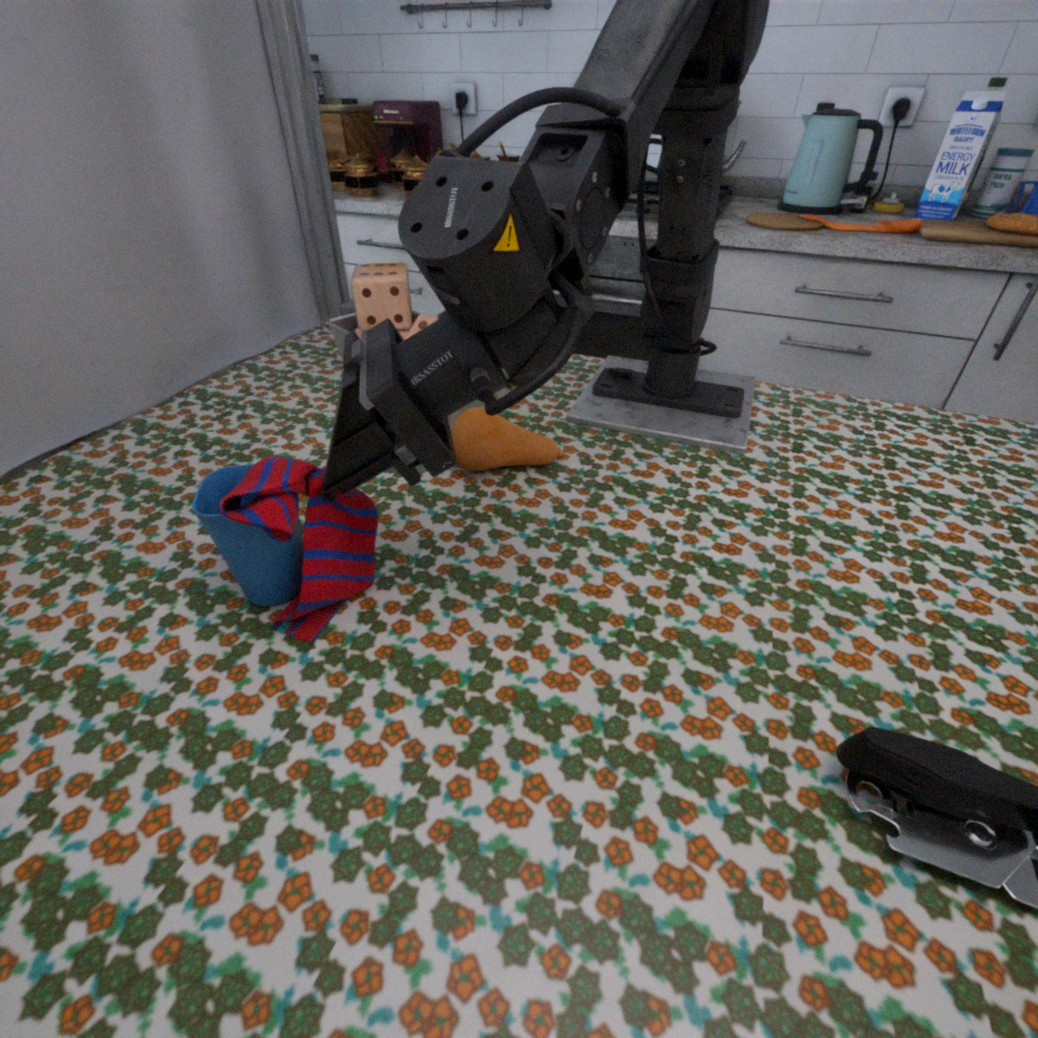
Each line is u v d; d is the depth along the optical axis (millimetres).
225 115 730
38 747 349
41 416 617
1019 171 1407
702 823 317
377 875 295
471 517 542
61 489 572
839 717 372
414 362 348
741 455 639
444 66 1865
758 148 1674
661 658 409
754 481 597
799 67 1543
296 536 423
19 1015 249
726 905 285
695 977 262
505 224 269
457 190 279
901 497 576
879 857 304
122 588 460
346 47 1945
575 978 261
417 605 449
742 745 355
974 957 269
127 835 309
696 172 520
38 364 601
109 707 372
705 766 344
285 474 391
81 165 589
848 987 260
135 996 254
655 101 371
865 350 1315
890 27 1437
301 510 548
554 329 340
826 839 311
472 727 363
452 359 344
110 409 678
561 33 1699
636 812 322
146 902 284
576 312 330
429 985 259
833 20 1469
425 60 1876
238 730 360
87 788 329
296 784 333
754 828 315
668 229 573
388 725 364
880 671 402
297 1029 246
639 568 486
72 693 381
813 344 1346
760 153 1678
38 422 616
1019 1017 252
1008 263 1140
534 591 463
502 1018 250
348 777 336
